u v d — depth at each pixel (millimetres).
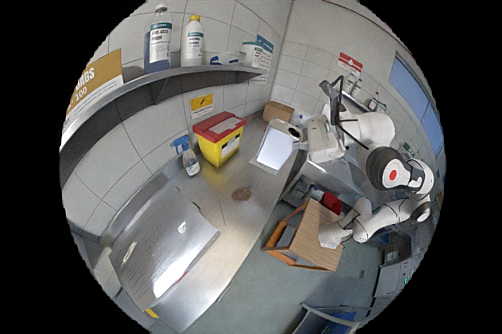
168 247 237
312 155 224
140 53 101
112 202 204
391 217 177
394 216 164
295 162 1719
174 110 392
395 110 408
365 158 177
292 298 629
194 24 111
